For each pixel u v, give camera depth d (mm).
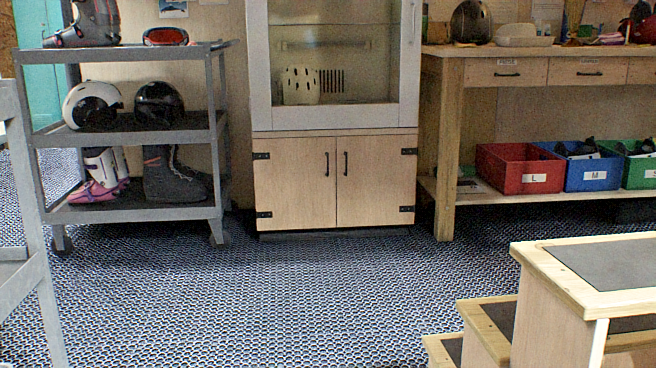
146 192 2434
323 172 2362
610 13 2785
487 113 2892
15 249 1049
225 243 2400
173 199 2432
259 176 2341
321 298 1980
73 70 2631
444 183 2386
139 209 2365
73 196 2398
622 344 936
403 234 2551
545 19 2761
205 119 2599
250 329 1779
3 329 1786
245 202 2921
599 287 692
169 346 1686
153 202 2440
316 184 2375
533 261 777
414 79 2268
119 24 2381
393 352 1654
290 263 2280
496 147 2822
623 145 2639
